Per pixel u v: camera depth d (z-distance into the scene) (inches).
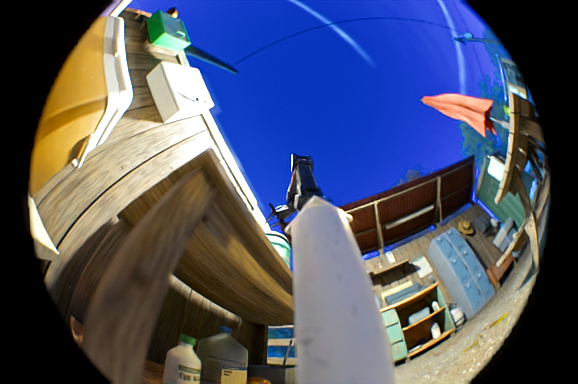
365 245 115.83
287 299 17.37
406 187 94.90
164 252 5.31
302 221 10.94
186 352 5.87
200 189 9.28
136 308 2.79
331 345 4.06
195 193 8.70
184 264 17.59
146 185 20.60
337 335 4.34
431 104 55.68
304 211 11.60
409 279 77.37
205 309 23.33
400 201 99.42
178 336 14.52
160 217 5.72
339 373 2.92
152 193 11.48
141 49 15.33
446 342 21.25
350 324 4.59
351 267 7.08
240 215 12.80
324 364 3.46
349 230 10.04
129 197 16.60
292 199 34.71
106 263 8.37
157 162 24.05
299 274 7.99
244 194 60.23
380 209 102.46
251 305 24.76
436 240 73.85
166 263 5.19
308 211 11.35
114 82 5.05
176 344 13.10
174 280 20.17
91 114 4.00
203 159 10.12
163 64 19.26
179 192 7.39
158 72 19.88
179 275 19.75
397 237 111.41
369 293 5.97
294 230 11.27
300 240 9.79
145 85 20.06
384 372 2.48
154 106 23.60
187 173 10.63
